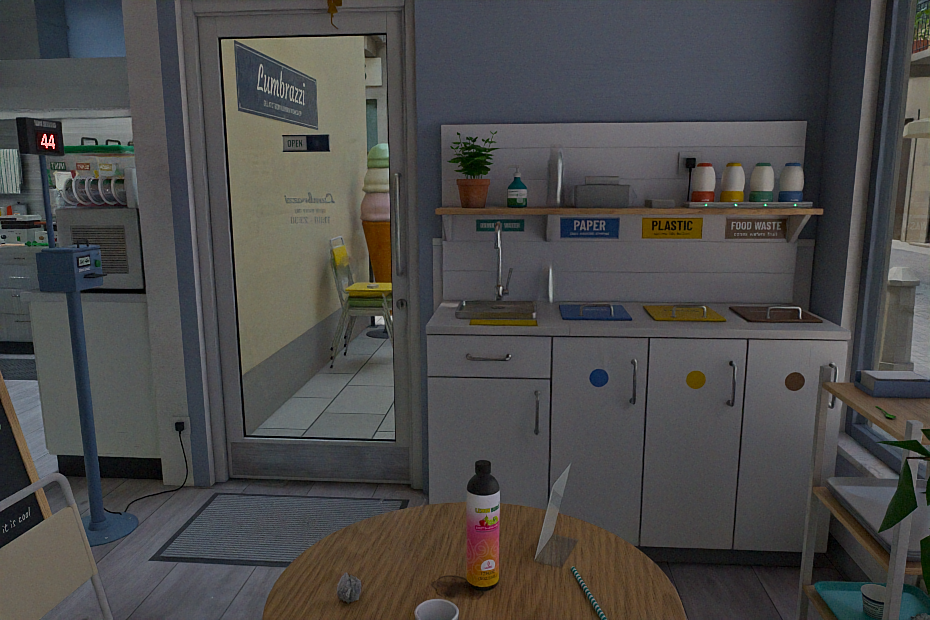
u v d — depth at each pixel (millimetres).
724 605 2366
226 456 3366
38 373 3356
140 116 3017
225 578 2543
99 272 2767
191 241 3100
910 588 1968
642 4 2760
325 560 1242
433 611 1019
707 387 2447
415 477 3267
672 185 2840
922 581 1978
